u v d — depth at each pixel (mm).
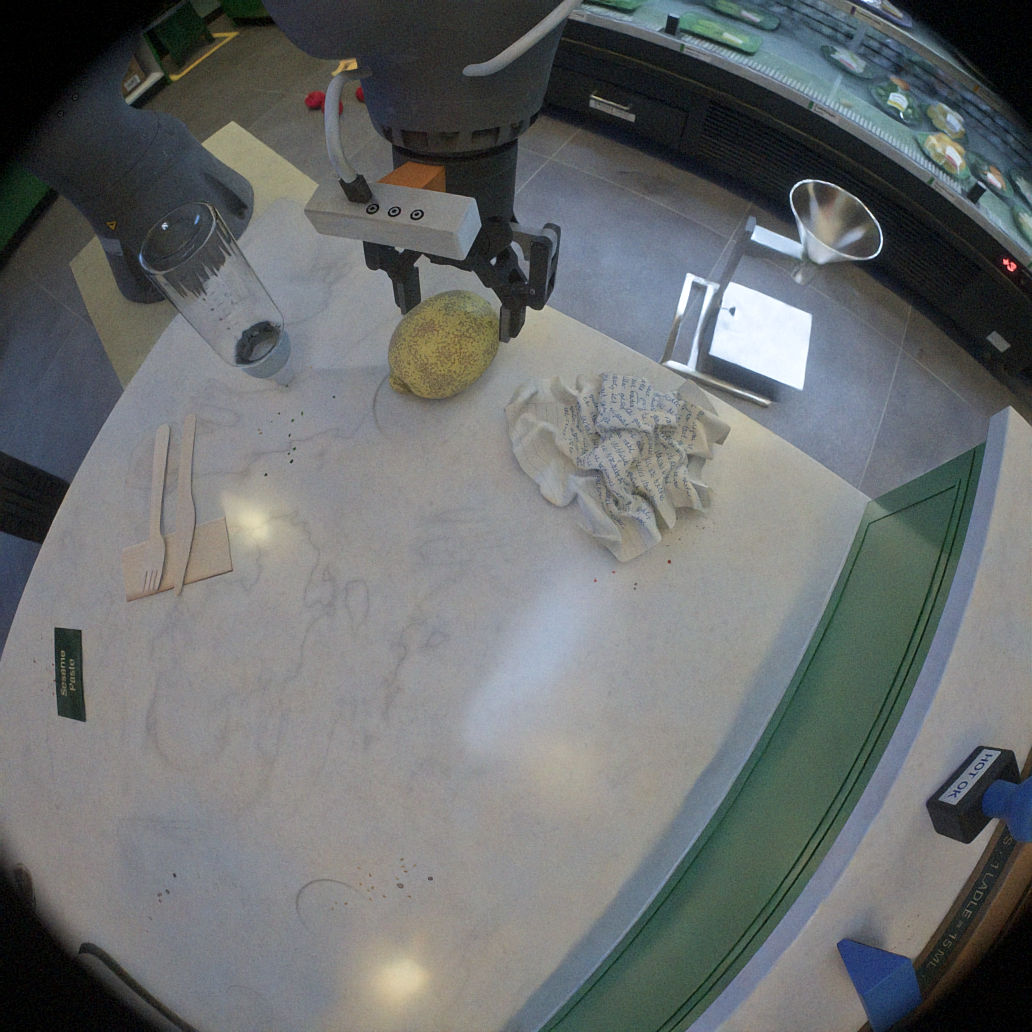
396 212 242
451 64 195
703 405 433
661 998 244
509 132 248
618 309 1379
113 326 594
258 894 362
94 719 392
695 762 388
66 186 368
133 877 358
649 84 1221
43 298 1481
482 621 413
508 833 378
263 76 1704
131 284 565
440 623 413
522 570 420
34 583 420
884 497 395
